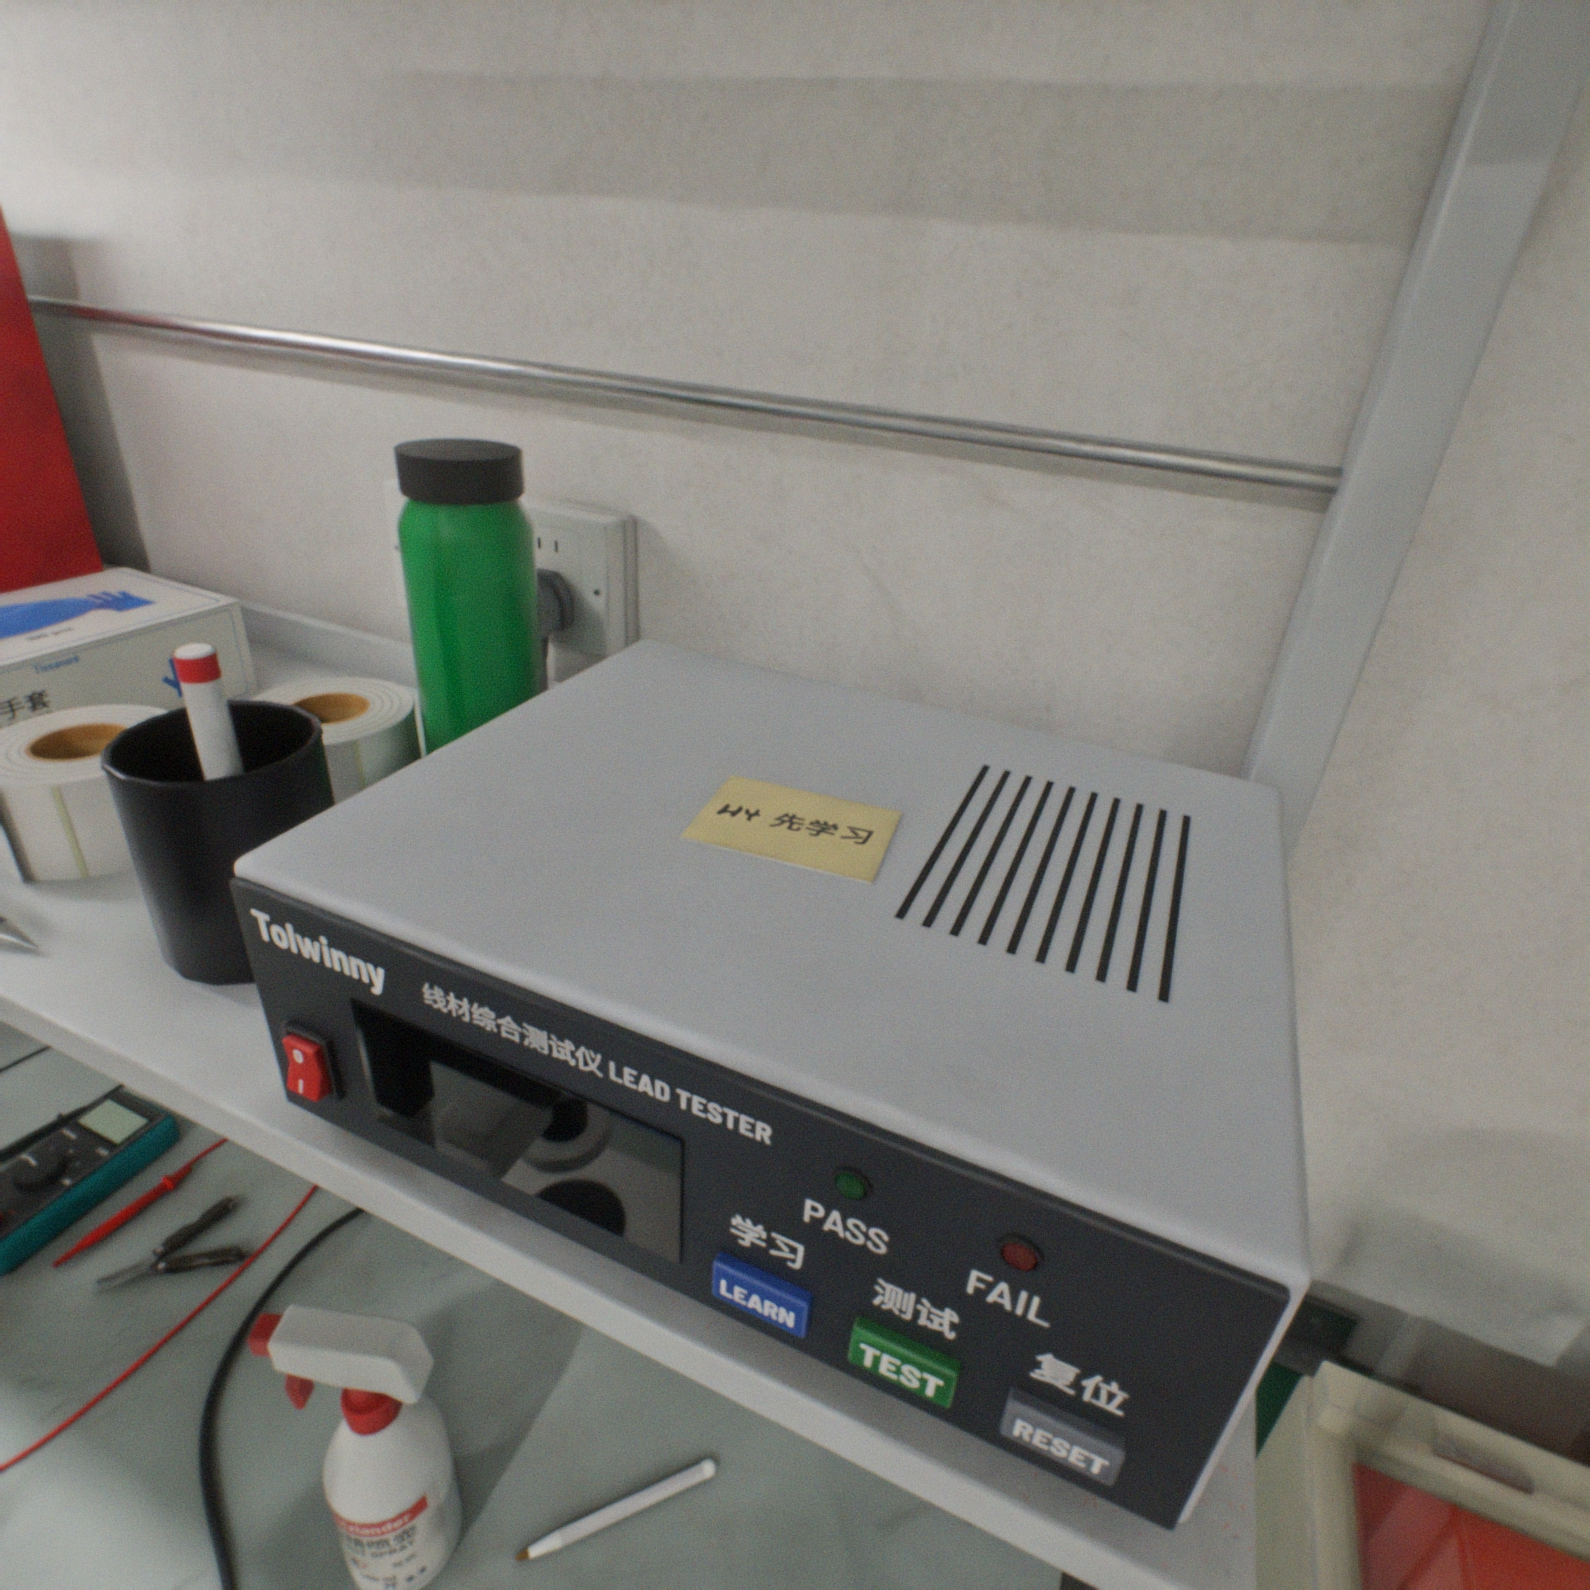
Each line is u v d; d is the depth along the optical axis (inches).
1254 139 15.43
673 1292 11.88
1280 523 17.53
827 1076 9.31
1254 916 12.32
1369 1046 21.03
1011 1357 9.41
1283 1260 7.91
